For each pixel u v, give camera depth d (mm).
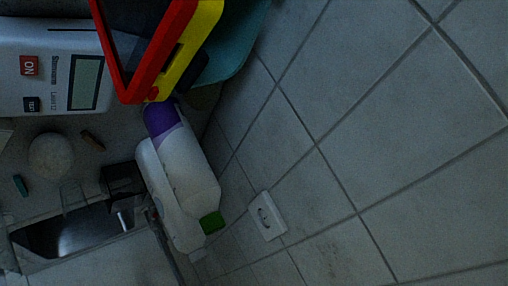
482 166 203
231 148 558
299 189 418
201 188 395
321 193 380
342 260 378
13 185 424
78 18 256
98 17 173
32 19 220
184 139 423
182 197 396
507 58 169
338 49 294
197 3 115
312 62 330
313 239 421
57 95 271
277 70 386
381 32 247
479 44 182
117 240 1080
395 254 300
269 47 385
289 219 460
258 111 450
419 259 274
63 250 906
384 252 313
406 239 283
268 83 410
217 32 376
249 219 579
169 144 415
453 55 200
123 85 156
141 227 1078
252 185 530
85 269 991
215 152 625
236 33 349
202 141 669
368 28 257
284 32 353
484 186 204
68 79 262
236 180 578
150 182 523
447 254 245
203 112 571
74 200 596
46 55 226
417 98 237
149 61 130
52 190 509
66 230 940
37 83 246
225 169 606
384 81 261
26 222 549
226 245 735
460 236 231
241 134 512
